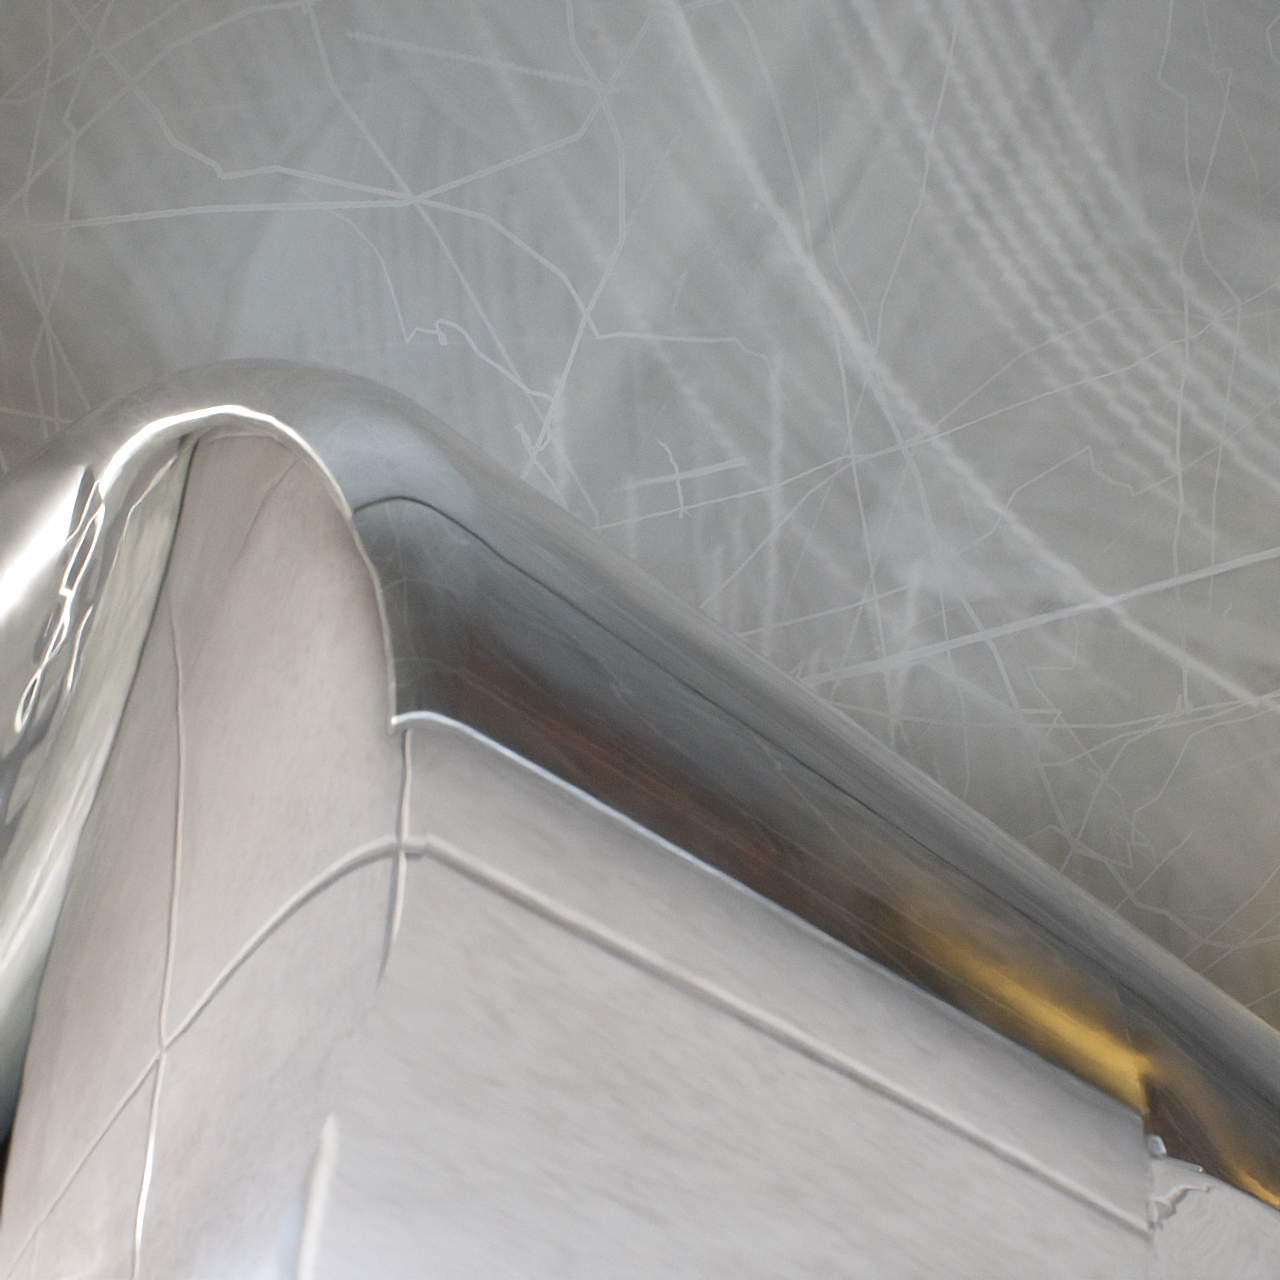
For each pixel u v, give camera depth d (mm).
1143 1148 121
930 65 262
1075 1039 123
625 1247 102
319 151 234
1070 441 291
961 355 279
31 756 110
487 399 253
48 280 227
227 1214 94
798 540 278
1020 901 129
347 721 105
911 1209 110
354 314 242
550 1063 103
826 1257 107
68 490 131
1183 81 278
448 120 239
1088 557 299
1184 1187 121
